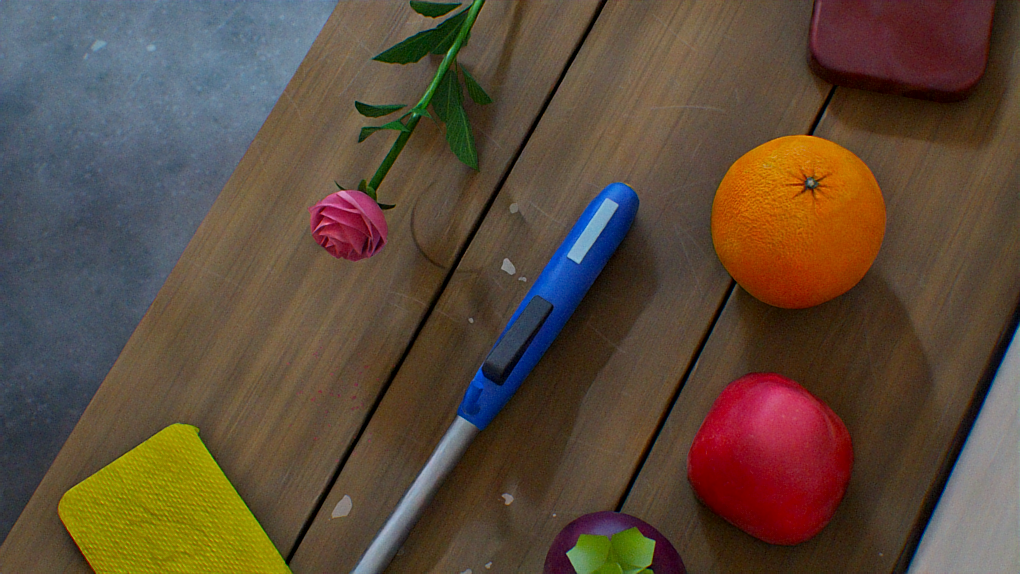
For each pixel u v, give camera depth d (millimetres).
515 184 833
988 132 829
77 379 1614
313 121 850
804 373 794
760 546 768
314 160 843
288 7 1734
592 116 843
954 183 821
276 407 802
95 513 776
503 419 794
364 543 778
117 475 782
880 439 781
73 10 1746
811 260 747
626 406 793
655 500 778
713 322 812
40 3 1750
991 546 504
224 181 1673
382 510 783
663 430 789
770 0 859
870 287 806
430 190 834
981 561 511
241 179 841
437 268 820
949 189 820
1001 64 840
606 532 727
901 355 794
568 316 793
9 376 1618
